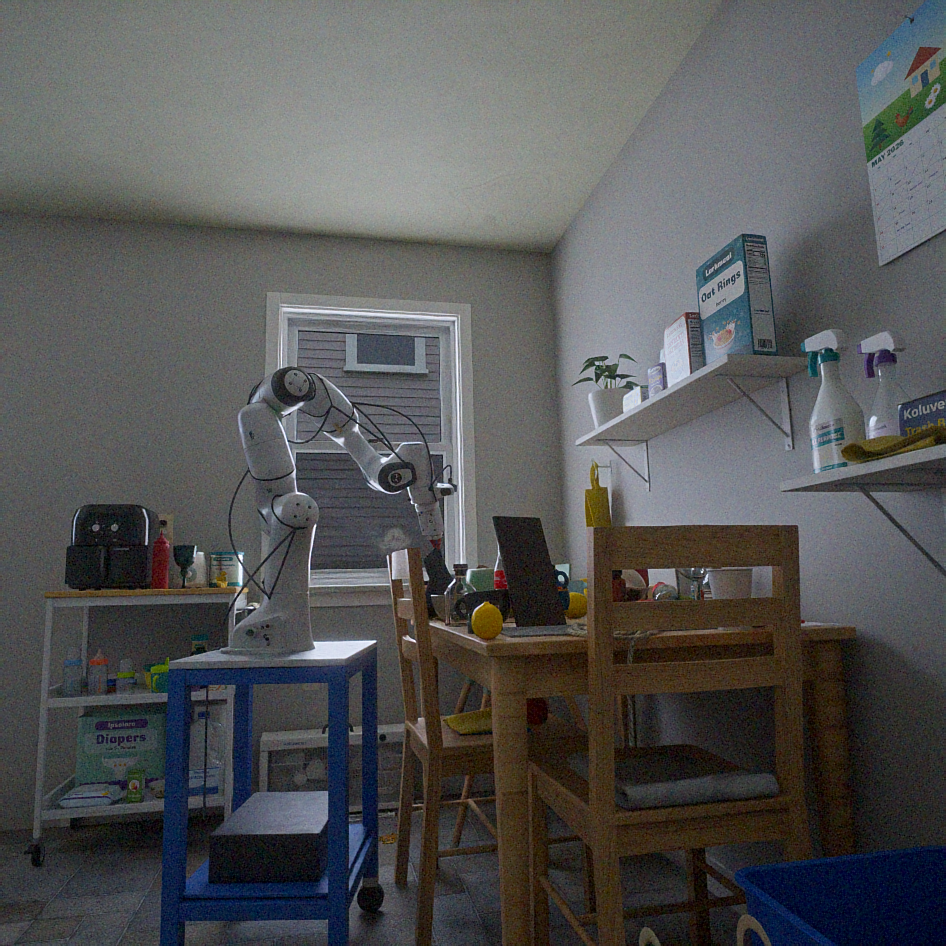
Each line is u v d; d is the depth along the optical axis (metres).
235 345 2.928
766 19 1.684
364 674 1.893
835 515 1.452
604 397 2.215
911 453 0.953
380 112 2.288
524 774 1.215
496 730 1.235
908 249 1.261
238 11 1.866
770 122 1.670
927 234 1.221
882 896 1.096
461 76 2.134
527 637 1.317
